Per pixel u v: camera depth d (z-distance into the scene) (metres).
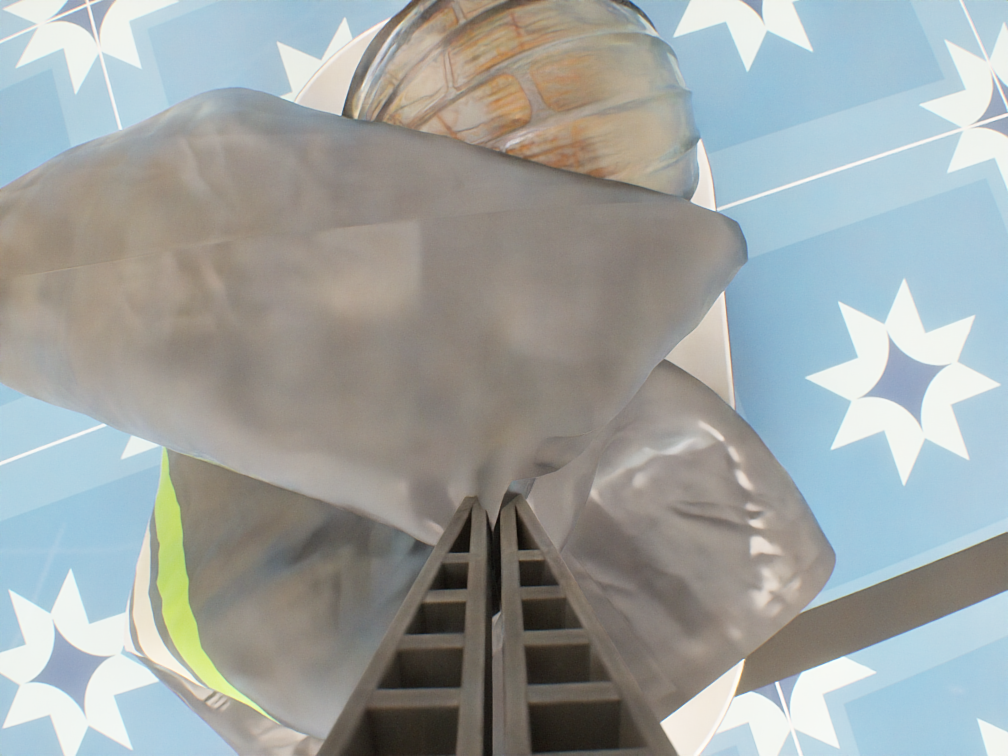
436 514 0.140
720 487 0.268
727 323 0.284
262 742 0.271
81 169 0.197
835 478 0.308
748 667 0.304
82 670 0.309
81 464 0.314
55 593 0.311
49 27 0.326
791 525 0.264
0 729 0.308
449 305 0.142
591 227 0.140
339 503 0.148
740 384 0.311
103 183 0.187
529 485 0.136
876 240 0.314
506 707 0.077
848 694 0.303
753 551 0.267
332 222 0.155
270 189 0.163
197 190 0.170
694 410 0.262
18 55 0.325
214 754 0.306
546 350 0.132
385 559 0.186
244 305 0.154
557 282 0.136
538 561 0.108
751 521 0.265
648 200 0.143
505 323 0.137
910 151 0.316
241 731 0.269
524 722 0.074
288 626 0.196
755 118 0.317
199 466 0.258
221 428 0.152
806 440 0.310
